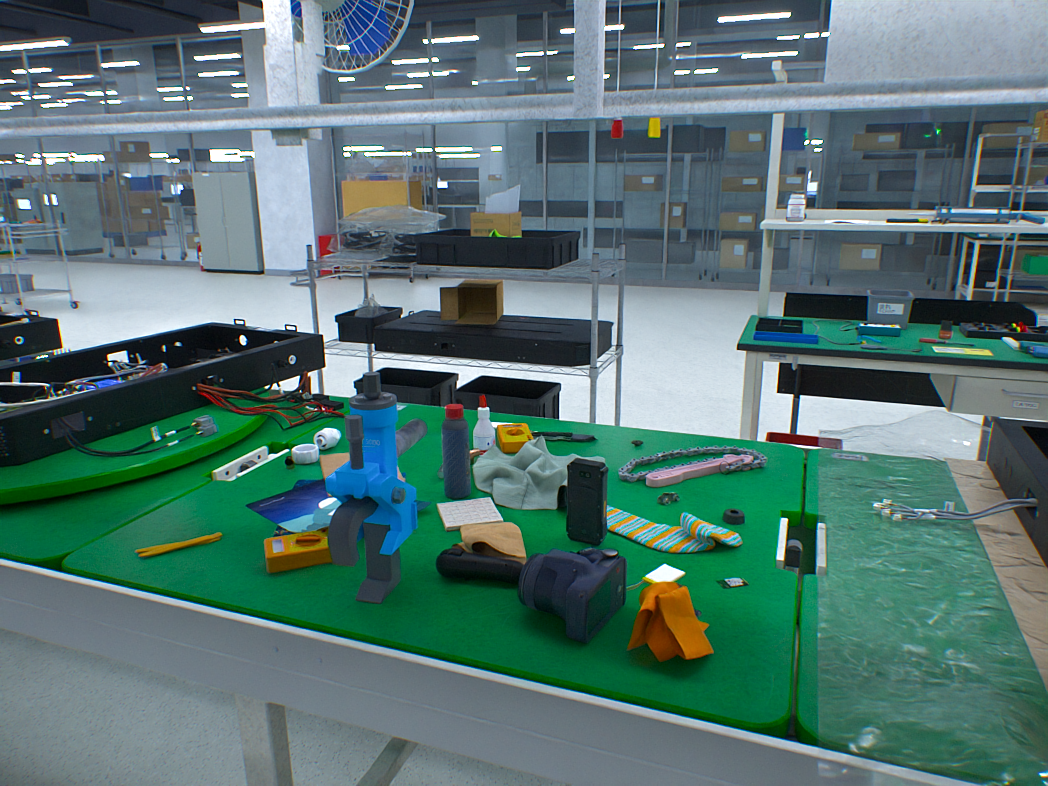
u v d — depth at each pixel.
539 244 2.887
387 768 1.521
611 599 1.021
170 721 2.007
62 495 1.413
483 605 1.065
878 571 1.148
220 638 1.069
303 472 1.549
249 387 1.975
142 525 1.318
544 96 1.257
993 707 0.855
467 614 1.044
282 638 1.025
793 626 1.011
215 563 1.187
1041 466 1.275
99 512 1.371
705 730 0.833
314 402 1.904
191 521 1.332
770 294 9.005
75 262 12.986
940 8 1.046
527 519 1.331
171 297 9.113
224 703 2.074
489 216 3.140
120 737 1.951
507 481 1.480
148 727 1.985
